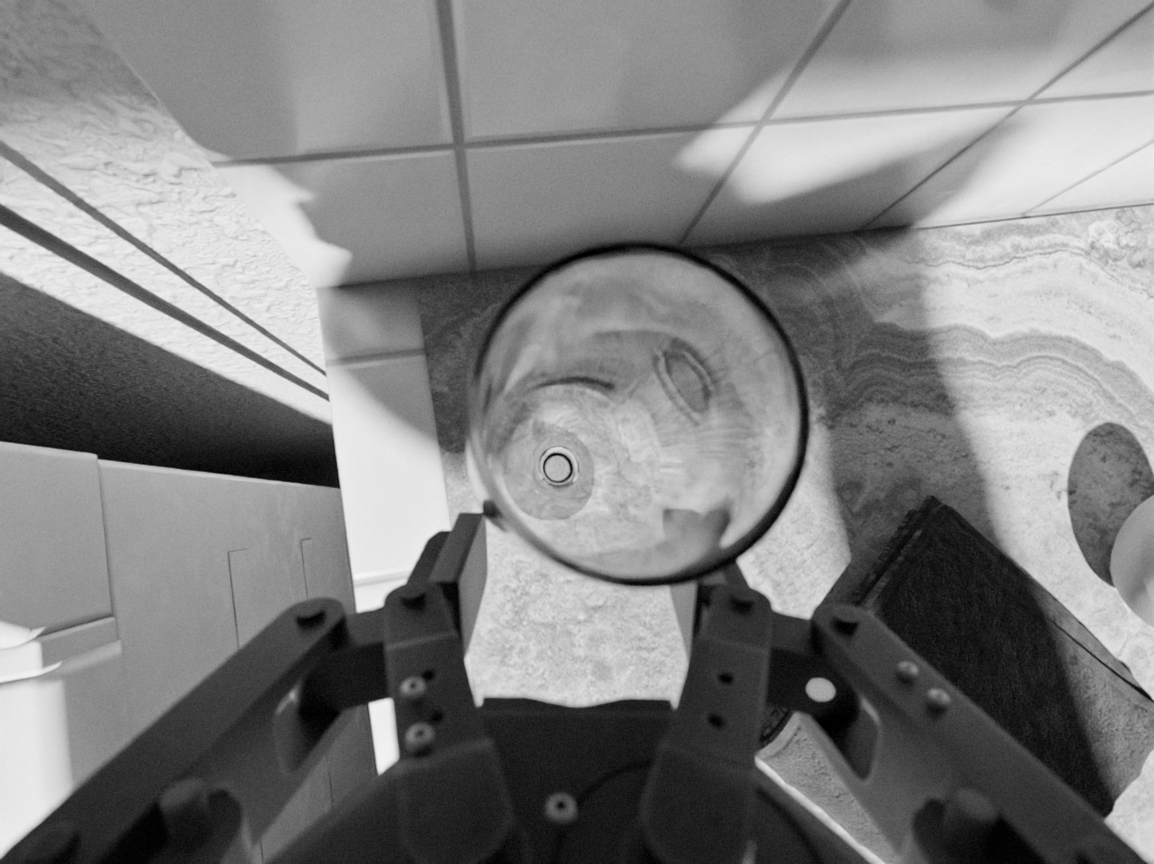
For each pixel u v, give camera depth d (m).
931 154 0.261
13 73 0.157
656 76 0.182
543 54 0.165
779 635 0.116
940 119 0.233
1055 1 0.177
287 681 0.099
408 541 0.291
